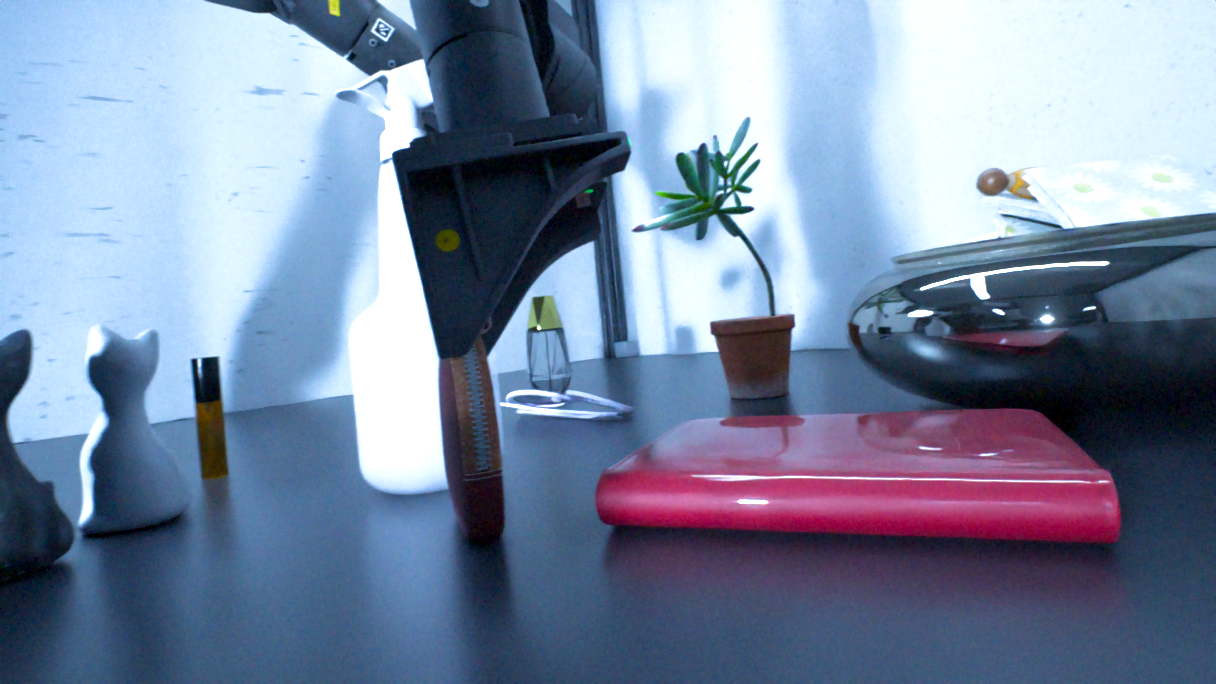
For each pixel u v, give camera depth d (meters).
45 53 0.930
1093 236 0.365
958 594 0.186
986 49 0.937
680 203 0.605
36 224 0.910
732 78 1.272
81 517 0.351
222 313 1.062
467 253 0.276
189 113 1.055
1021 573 0.195
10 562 0.278
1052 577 0.191
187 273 1.036
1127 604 0.171
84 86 0.953
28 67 0.918
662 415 0.573
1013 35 0.902
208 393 0.479
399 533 0.297
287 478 0.452
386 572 0.248
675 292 1.422
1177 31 0.781
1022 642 0.158
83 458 0.350
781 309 1.220
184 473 0.513
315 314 1.149
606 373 1.093
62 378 0.911
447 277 0.272
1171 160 0.428
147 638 0.209
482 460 0.261
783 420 0.343
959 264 0.400
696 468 0.263
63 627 0.225
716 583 0.209
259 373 1.076
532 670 0.167
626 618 0.191
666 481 0.259
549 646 0.179
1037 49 0.879
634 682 0.157
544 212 0.276
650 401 0.676
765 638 0.172
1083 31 0.848
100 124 0.962
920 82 1.005
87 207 0.943
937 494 0.219
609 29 1.541
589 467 0.395
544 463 0.419
